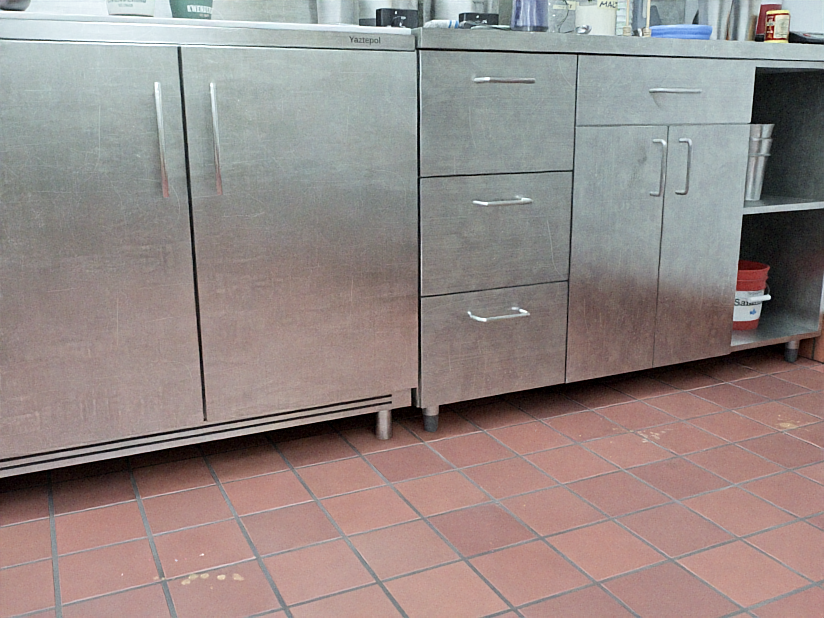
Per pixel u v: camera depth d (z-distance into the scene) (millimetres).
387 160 1657
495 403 2110
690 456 1779
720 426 1948
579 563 1360
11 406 1440
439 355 1820
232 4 1764
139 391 1534
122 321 1494
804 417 2002
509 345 1898
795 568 1341
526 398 2146
